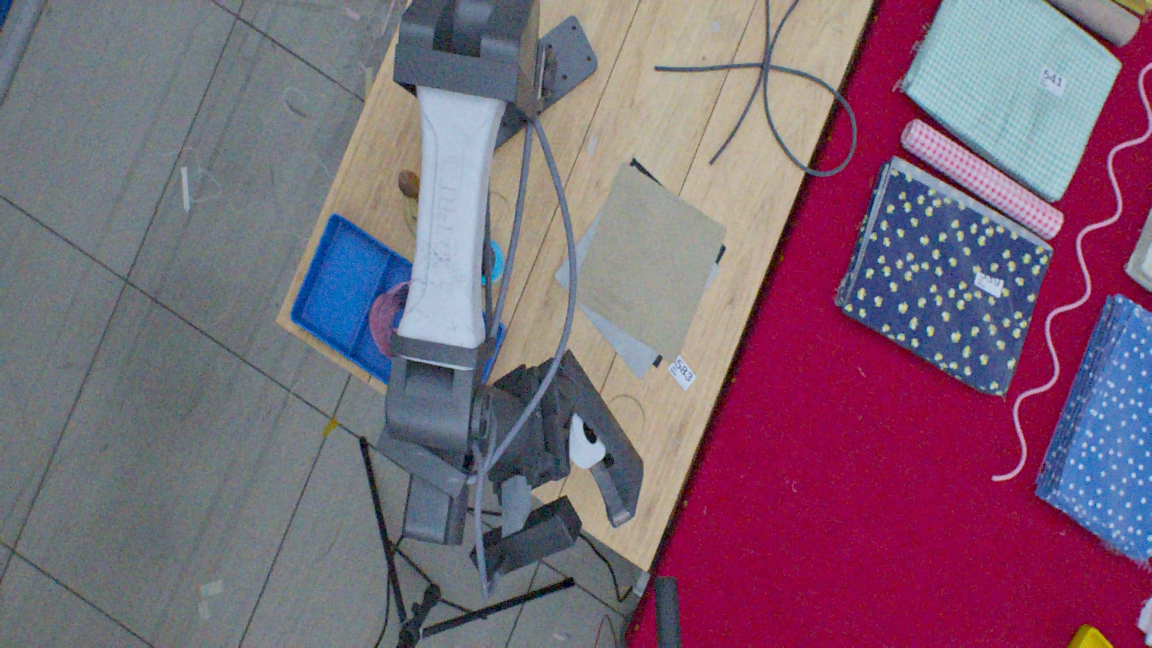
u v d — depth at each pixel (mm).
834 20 945
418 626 1422
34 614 1676
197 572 1679
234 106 1711
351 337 930
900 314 903
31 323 1697
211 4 1719
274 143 1708
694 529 923
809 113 942
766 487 925
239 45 1716
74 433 1689
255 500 1683
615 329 932
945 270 908
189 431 1688
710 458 926
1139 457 885
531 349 933
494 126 518
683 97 943
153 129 1710
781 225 938
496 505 1682
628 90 943
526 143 582
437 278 515
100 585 1678
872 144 938
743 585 921
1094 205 935
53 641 1674
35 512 1683
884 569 921
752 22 946
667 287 932
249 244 1701
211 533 1681
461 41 543
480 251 549
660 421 930
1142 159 936
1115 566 921
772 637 919
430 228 510
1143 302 931
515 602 1556
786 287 932
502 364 933
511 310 935
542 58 770
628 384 932
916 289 904
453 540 599
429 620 1675
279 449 1687
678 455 929
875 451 926
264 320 1696
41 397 1692
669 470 928
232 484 1685
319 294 932
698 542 923
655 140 941
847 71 1489
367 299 932
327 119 1710
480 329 552
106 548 1681
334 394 1691
